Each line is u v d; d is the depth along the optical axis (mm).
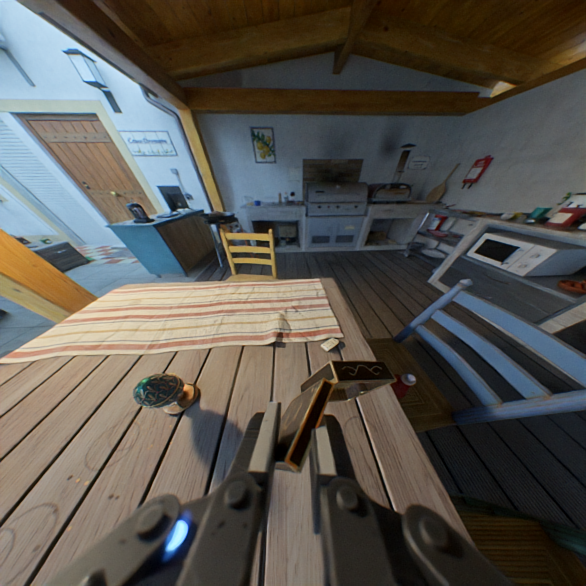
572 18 1207
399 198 2336
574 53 1454
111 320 525
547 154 1432
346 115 2092
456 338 1232
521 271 1152
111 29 1014
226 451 265
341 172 2517
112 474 245
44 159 2246
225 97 1805
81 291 789
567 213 1008
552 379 969
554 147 1393
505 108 1679
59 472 247
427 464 251
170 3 1109
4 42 1604
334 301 603
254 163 2399
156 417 305
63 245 2224
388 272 2161
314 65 1800
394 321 1388
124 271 2240
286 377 367
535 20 1249
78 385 359
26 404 325
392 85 1933
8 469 250
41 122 2041
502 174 1733
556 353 338
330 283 714
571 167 1317
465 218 1672
